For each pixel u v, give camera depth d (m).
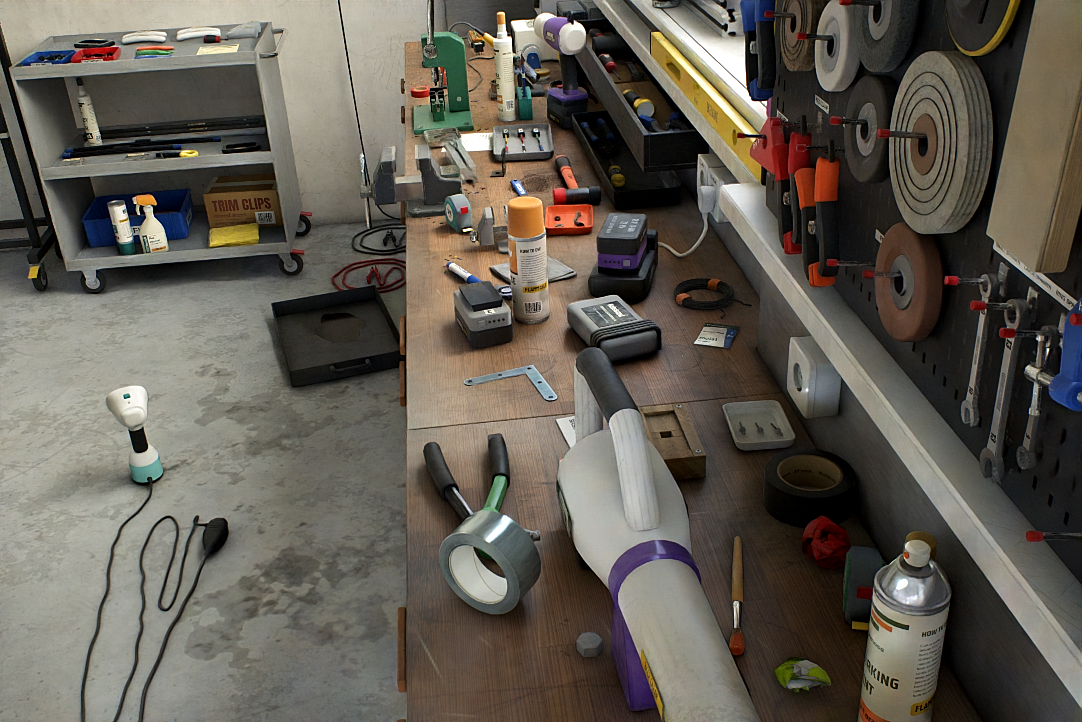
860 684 1.154
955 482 1.009
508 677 1.186
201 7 4.548
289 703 2.460
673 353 1.807
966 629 1.127
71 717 2.457
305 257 4.713
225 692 2.499
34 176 4.602
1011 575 0.903
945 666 1.171
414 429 1.641
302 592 2.789
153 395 3.720
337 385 3.718
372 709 2.431
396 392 3.657
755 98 1.484
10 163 4.339
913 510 1.231
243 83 4.710
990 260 1.001
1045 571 0.897
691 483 1.484
